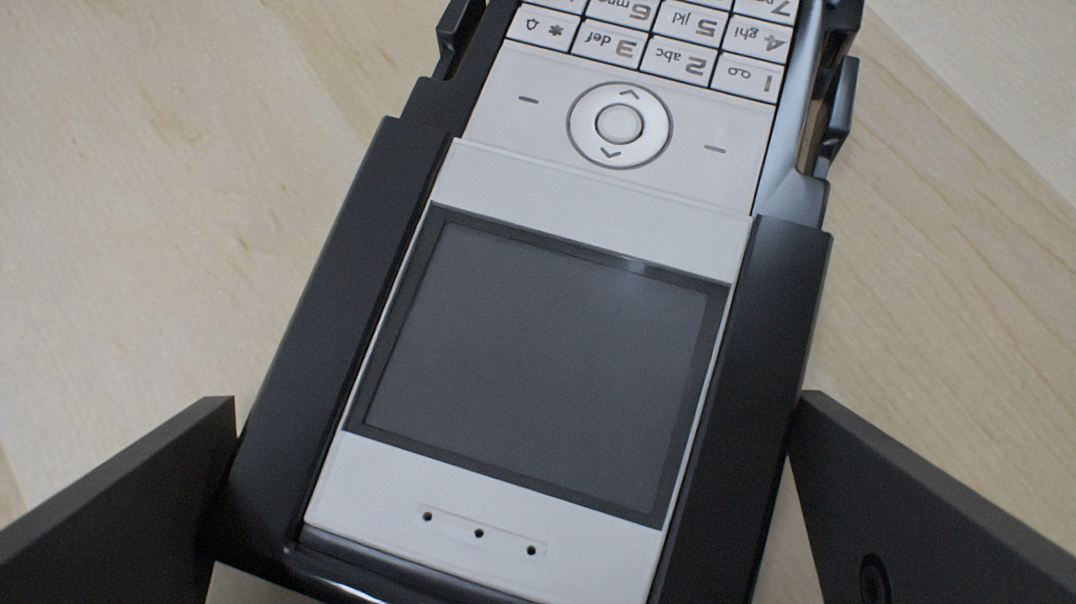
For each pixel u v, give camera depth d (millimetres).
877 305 141
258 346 139
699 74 136
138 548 90
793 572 124
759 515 105
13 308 142
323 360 113
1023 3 167
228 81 160
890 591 91
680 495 107
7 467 131
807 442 117
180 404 135
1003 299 142
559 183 126
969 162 152
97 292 143
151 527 94
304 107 158
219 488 107
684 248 121
